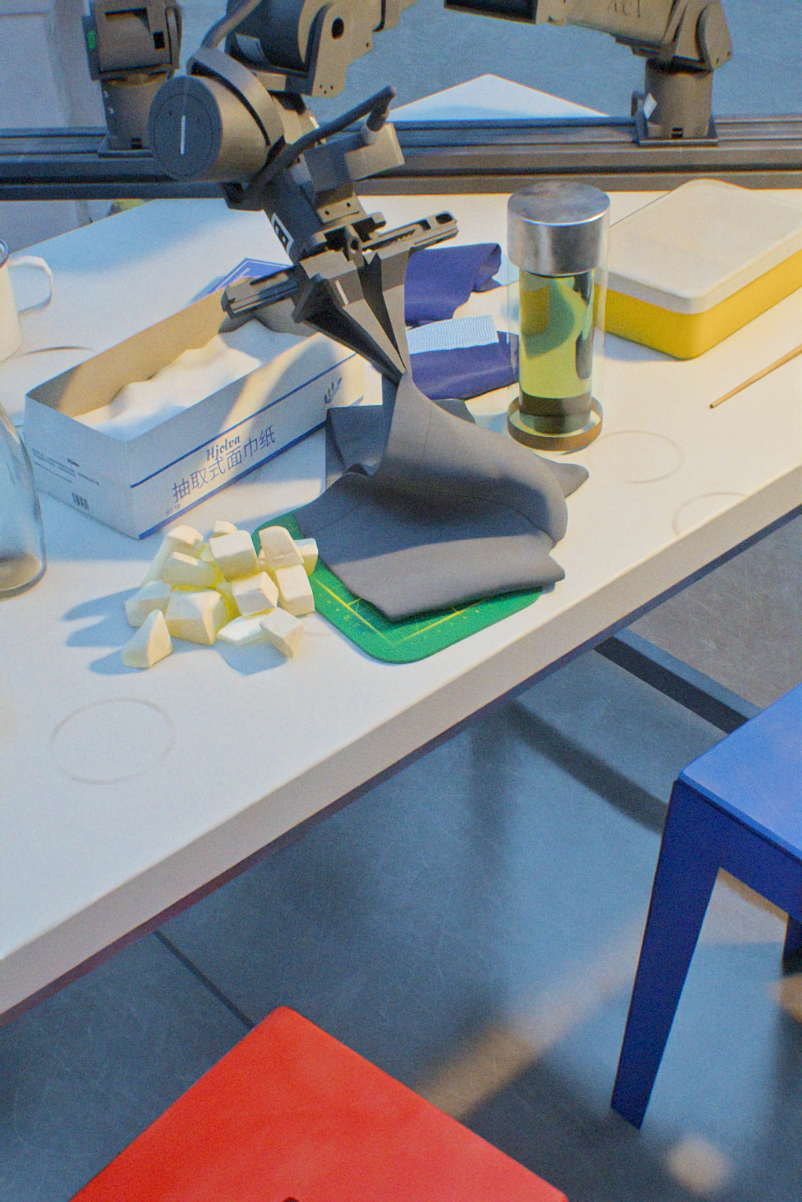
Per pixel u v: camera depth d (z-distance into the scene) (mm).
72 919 847
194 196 1531
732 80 3680
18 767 933
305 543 1052
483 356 1264
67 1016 1714
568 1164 1549
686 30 1385
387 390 1045
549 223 1054
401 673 982
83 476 1105
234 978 1743
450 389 1214
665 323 1245
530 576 1025
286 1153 1059
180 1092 1633
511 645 1003
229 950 1773
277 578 1025
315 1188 1038
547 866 1847
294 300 1043
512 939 1766
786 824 1266
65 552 1096
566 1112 1594
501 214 1476
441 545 1068
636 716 2036
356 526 1093
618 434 1179
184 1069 1654
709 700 1841
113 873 865
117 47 1437
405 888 1831
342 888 1836
